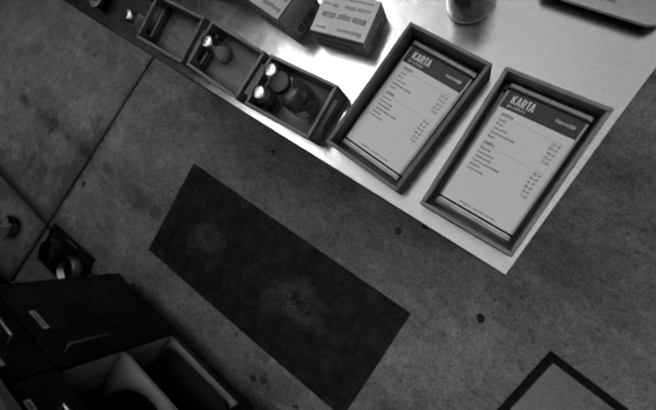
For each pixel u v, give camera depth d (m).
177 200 2.088
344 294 1.698
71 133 2.464
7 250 2.606
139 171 2.216
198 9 0.977
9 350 1.278
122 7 1.082
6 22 2.821
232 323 1.902
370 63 0.792
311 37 0.848
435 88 0.716
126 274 2.189
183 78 2.150
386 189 0.758
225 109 2.024
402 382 1.580
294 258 1.801
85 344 1.472
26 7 2.747
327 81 0.757
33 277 2.486
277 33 0.882
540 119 0.640
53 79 2.575
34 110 2.623
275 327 1.808
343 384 1.666
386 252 1.649
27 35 2.718
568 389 1.366
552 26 0.672
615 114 0.628
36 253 2.494
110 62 2.383
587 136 0.606
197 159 2.065
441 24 0.745
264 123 0.875
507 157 0.654
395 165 0.732
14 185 2.637
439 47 0.715
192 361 1.777
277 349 1.795
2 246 2.630
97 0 1.090
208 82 0.945
